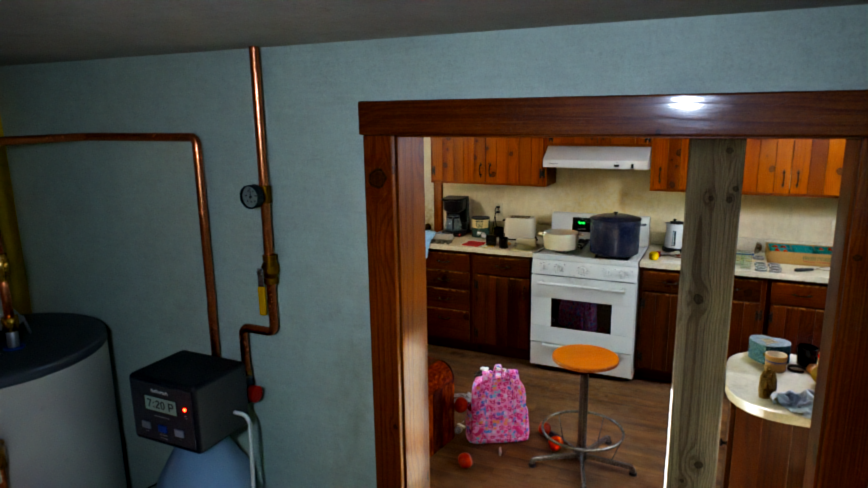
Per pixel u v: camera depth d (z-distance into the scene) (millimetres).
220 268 1620
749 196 4610
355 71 1335
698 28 1042
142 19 968
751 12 1005
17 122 1857
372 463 1532
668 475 2196
